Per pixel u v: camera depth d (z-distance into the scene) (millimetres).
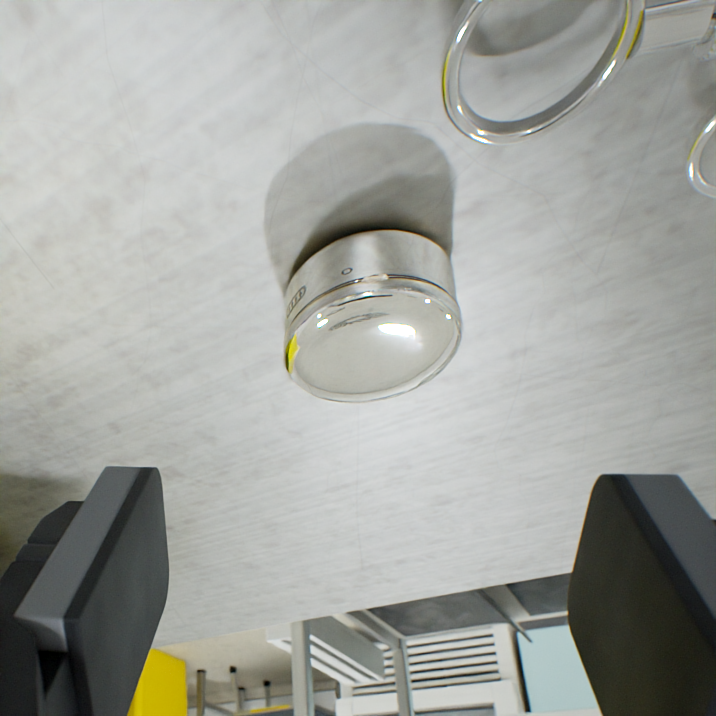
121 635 91
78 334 203
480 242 173
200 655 3504
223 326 199
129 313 195
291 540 310
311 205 165
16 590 88
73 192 164
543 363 209
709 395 220
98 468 264
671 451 245
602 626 91
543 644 2688
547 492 270
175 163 157
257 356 209
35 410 235
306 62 139
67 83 144
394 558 322
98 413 235
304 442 245
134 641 97
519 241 173
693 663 69
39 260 181
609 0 131
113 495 97
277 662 3555
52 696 74
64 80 144
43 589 80
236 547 318
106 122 150
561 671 2628
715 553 77
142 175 160
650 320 195
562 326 197
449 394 222
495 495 272
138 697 3266
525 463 253
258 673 3729
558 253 176
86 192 164
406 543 309
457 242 173
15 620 77
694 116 148
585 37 136
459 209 166
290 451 250
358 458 253
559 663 2640
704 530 80
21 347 209
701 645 67
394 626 1569
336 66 140
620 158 156
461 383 217
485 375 214
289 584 351
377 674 1551
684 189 162
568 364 209
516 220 168
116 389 224
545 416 230
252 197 164
